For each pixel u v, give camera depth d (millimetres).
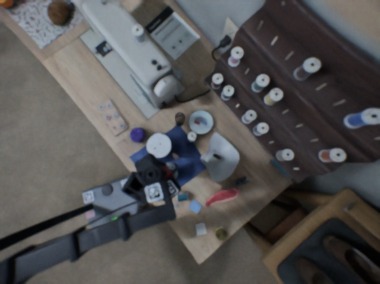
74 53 957
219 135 851
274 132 664
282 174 856
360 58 475
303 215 1128
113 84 933
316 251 803
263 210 1556
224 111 899
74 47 961
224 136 885
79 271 1546
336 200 829
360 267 776
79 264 1552
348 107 528
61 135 1683
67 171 1643
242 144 878
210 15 817
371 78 486
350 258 777
